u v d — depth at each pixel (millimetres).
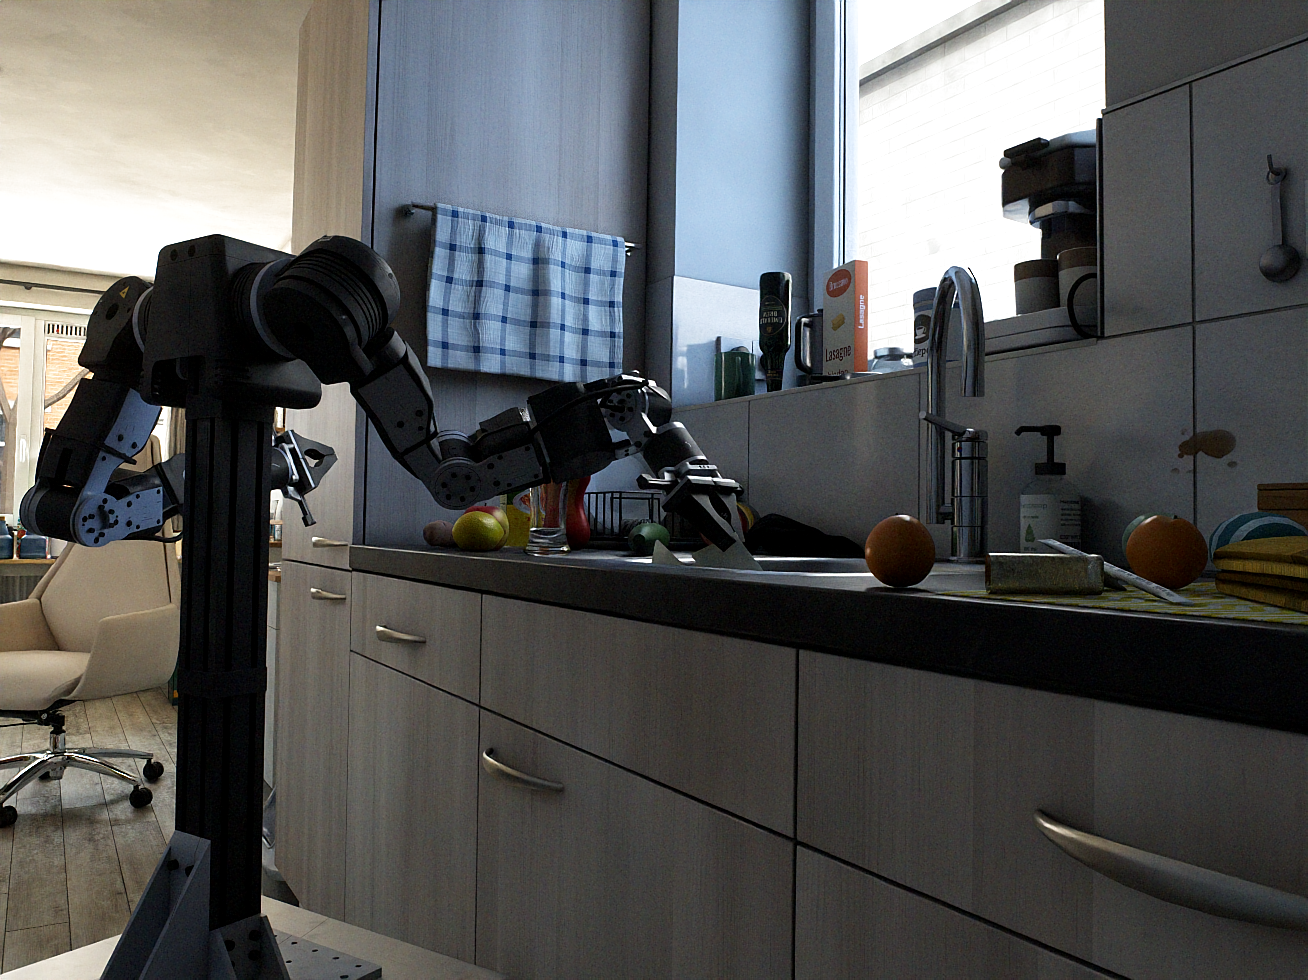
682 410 1925
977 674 598
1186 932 467
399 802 1469
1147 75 1133
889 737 636
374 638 1602
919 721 615
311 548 1990
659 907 859
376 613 1596
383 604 1566
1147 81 1133
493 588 1176
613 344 1955
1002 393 1285
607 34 2027
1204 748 463
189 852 985
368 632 1631
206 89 3368
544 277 1870
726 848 779
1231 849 451
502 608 1167
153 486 1113
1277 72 1002
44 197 4523
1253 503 1012
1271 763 437
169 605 3492
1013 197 1333
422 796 1384
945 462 1363
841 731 673
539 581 1069
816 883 689
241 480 1014
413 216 1802
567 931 1003
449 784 1296
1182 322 1082
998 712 564
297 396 1019
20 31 2960
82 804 3296
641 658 897
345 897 1706
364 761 1630
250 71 3230
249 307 951
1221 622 456
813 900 691
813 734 697
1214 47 1067
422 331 1807
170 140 3829
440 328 1770
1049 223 1342
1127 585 739
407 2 1804
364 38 1784
